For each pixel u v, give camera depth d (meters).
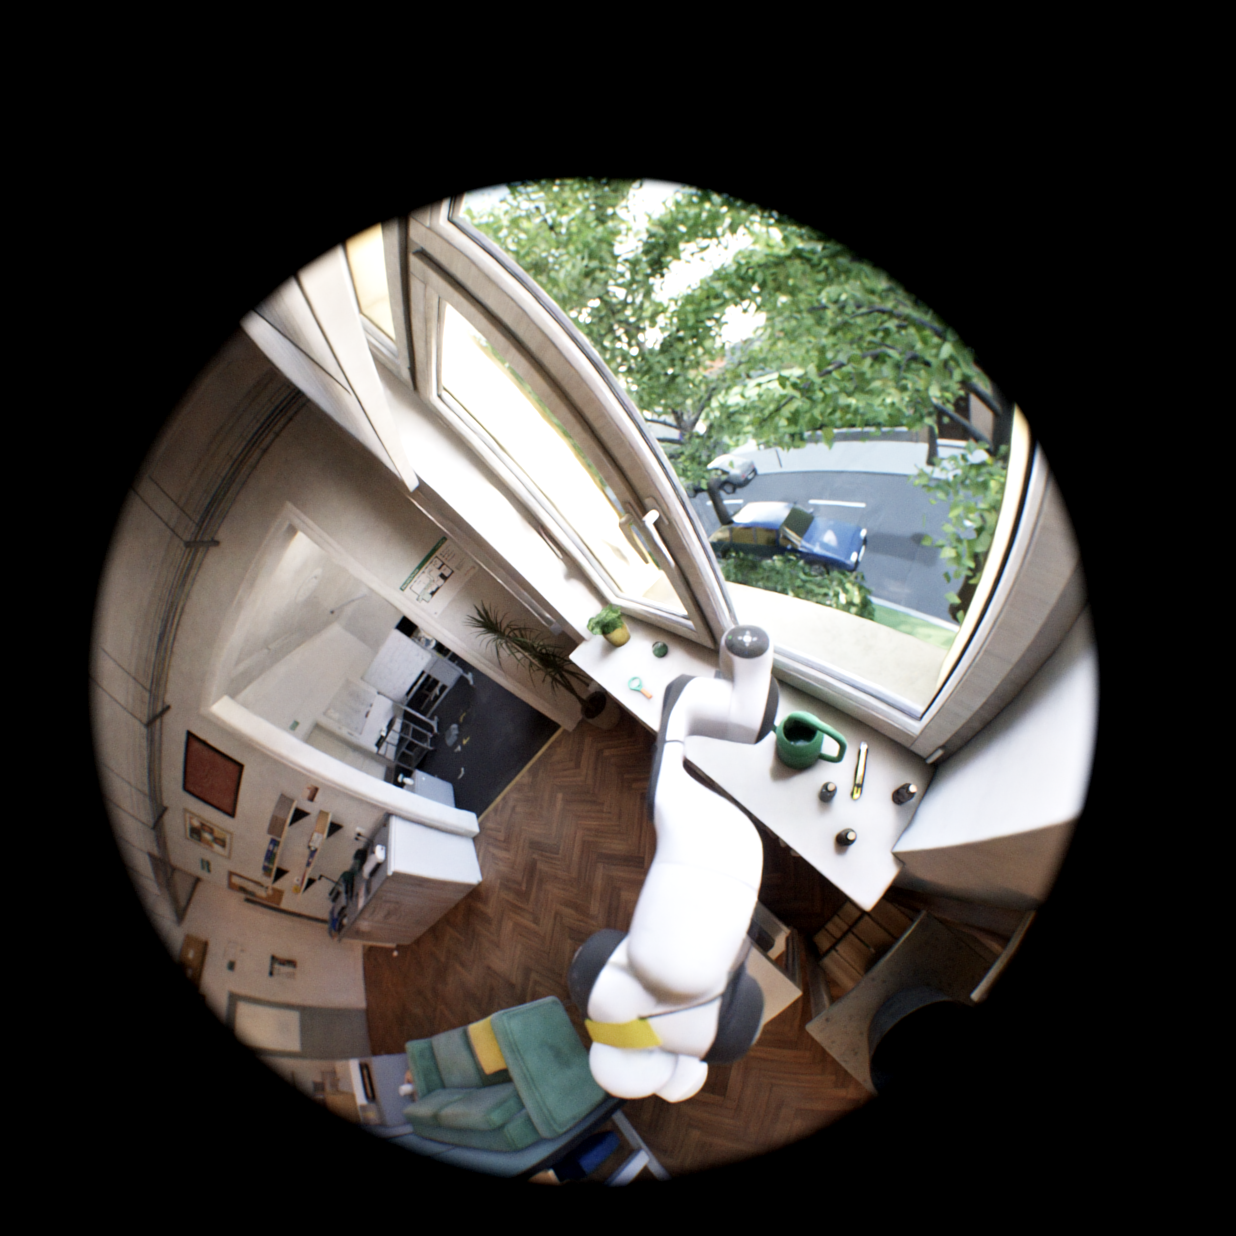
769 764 0.643
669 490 0.471
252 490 0.638
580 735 2.337
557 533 1.082
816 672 0.574
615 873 1.474
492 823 2.377
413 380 0.524
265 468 0.631
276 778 1.255
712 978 0.130
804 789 0.550
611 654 1.322
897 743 0.438
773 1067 0.372
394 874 1.488
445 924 1.943
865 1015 0.156
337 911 1.545
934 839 0.206
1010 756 0.108
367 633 7.964
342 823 1.671
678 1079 0.157
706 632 0.859
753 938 0.160
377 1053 1.079
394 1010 1.482
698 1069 0.169
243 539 0.715
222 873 0.999
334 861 1.730
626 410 0.356
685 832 0.228
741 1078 0.394
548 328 0.234
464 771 3.212
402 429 0.671
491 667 1.838
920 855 0.239
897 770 0.412
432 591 1.456
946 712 0.254
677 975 0.133
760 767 0.655
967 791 0.180
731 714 0.355
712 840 0.208
